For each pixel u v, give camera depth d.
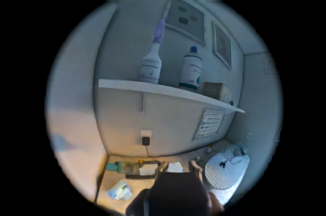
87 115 0.211
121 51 0.236
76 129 0.133
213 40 0.315
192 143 0.578
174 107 0.406
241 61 0.491
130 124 0.366
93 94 0.255
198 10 0.187
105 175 0.211
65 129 0.082
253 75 0.417
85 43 0.094
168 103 0.388
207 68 0.385
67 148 0.072
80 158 0.115
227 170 0.250
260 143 0.280
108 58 0.227
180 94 0.150
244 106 0.596
